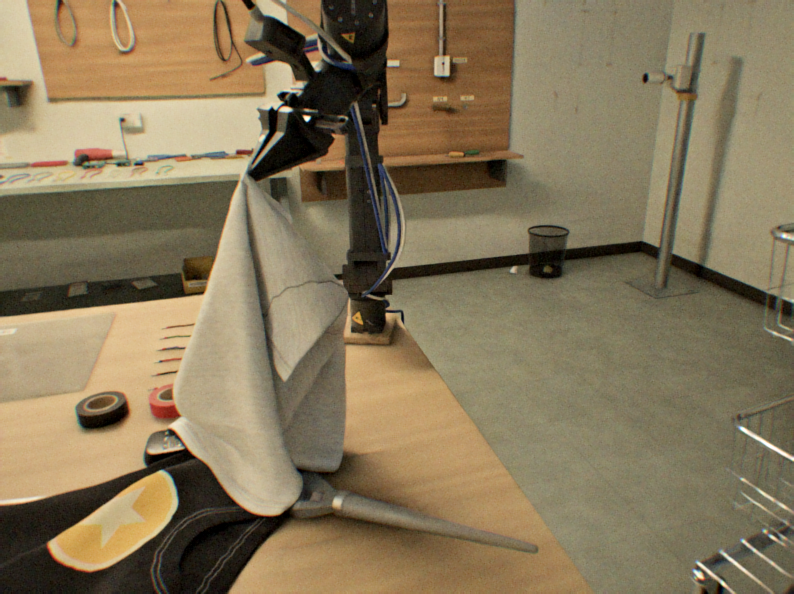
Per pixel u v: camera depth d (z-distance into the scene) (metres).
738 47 3.289
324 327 0.607
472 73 3.483
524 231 3.959
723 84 3.415
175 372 0.912
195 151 3.219
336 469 0.680
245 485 0.651
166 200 3.261
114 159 3.120
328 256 3.631
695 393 2.459
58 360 0.958
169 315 1.124
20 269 3.170
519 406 2.386
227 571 0.547
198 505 0.600
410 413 0.796
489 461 0.698
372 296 0.981
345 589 0.532
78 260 3.237
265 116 0.628
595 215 4.074
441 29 3.328
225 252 0.627
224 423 0.660
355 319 1.000
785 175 3.099
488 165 3.706
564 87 3.696
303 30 3.150
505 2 3.400
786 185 3.100
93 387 0.875
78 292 3.073
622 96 3.830
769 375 2.588
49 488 0.666
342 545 0.580
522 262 4.029
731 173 3.432
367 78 0.646
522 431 2.225
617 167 3.996
